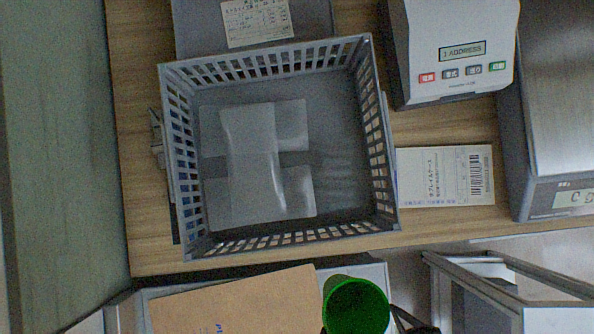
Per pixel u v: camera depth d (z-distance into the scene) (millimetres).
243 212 679
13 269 426
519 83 590
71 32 598
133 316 639
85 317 545
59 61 557
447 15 536
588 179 607
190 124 660
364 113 642
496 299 921
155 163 688
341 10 696
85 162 597
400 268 1469
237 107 686
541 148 574
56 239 506
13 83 458
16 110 458
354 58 613
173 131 553
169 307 674
